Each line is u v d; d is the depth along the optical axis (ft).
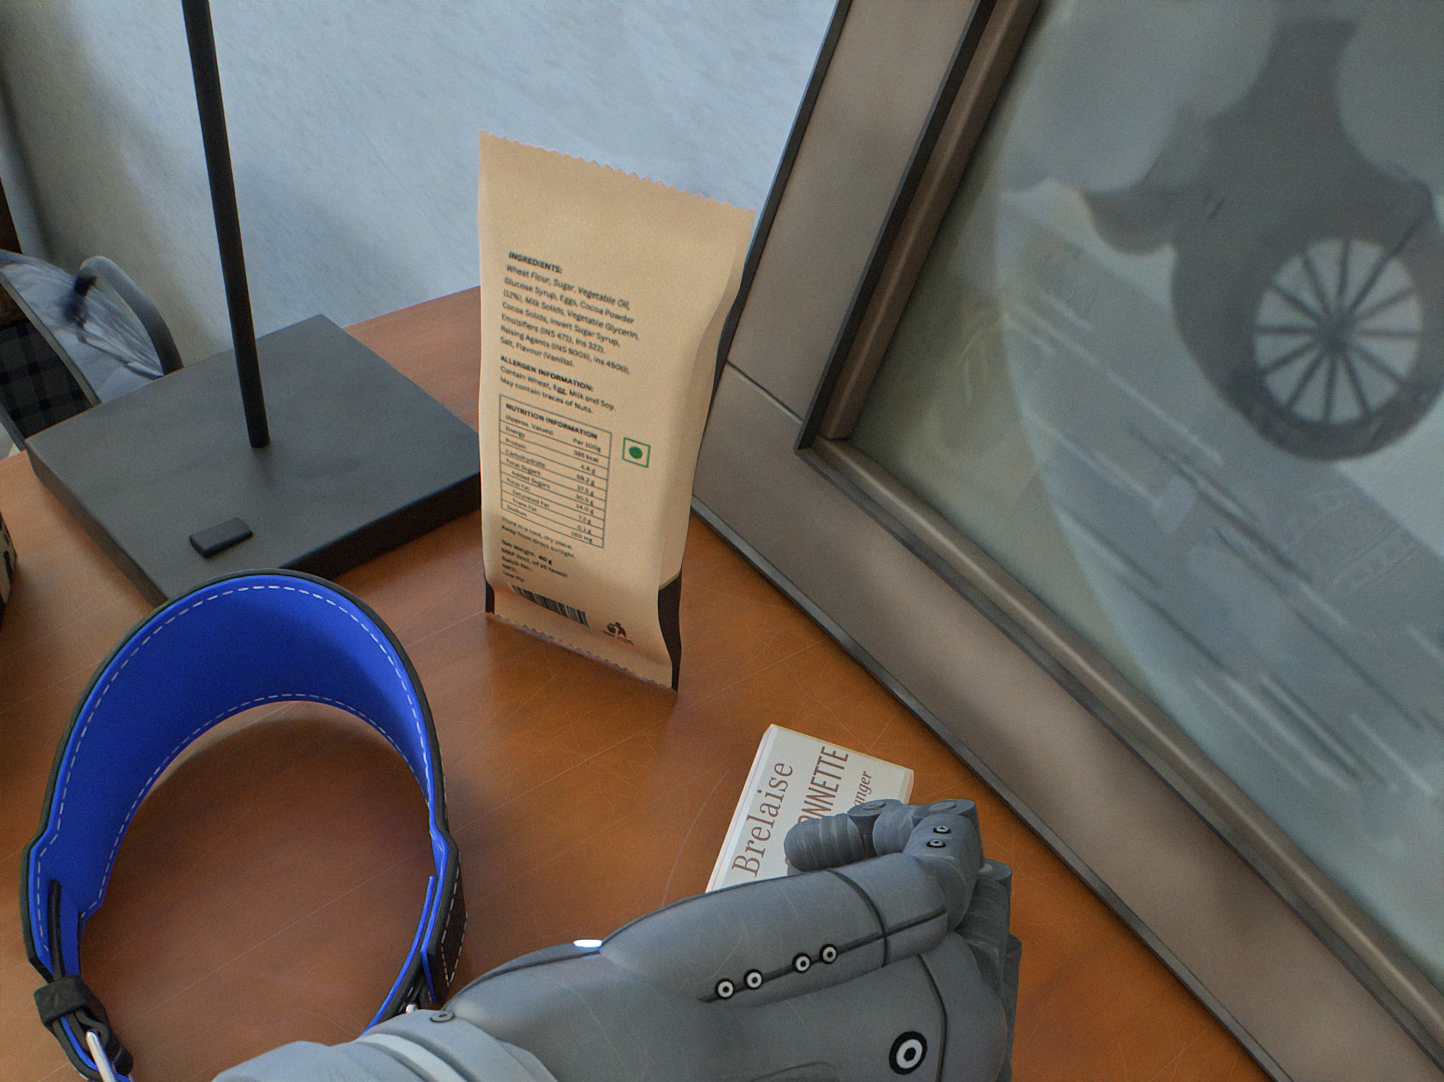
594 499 1.064
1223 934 1.208
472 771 1.228
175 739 1.131
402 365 1.504
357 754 1.211
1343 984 1.132
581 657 1.323
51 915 0.960
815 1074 0.663
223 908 1.107
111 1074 0.913
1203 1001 1.256
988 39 0.876
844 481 1.250
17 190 3.958
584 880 1.198
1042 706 1.232
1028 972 1.257
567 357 0.934
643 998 0.618
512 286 0.893
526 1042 0.589
